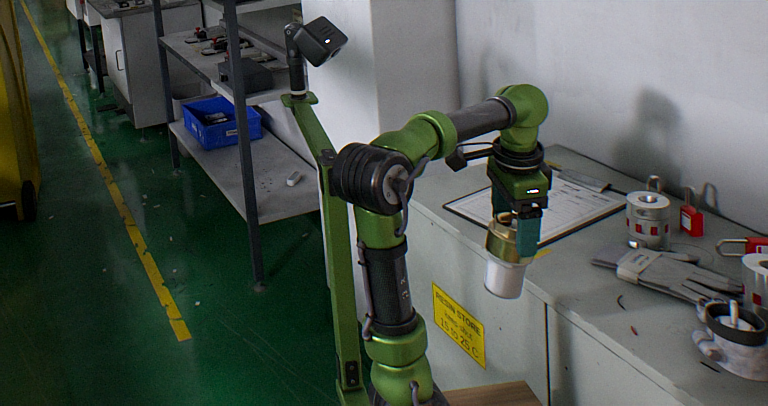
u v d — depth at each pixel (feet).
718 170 4.729
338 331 3.772
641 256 4.264
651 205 4.348
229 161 11.290
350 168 2.901
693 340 3.590
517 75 6.365
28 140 13.297
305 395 7.781
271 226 11.234
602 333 3.777
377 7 6.782
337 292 3.730
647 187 4.667
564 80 5.856
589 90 5.629
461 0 6.923
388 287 2.934
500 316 4.596
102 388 8.229
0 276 10.748
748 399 3.340
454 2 7.013
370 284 2.980
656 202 4.375
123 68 14.888
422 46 6.984
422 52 6.994
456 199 5.238
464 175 5.600
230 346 8.669
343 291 3.731
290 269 10.067
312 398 7.728
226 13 8.978
